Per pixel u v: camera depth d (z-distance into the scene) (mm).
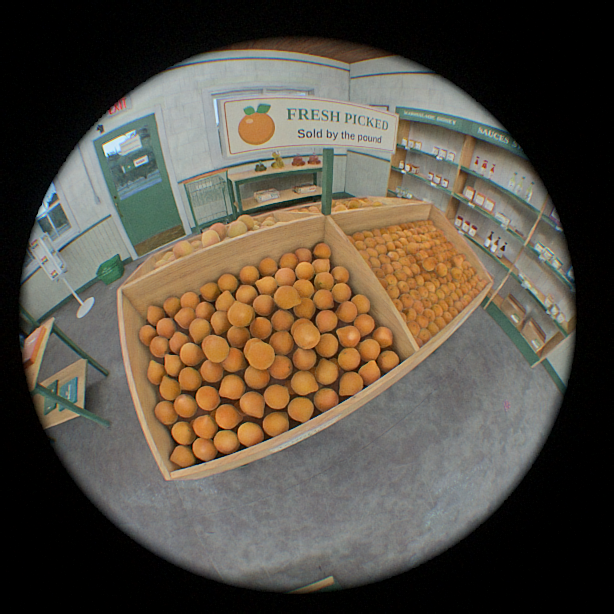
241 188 2714
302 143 507
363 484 902
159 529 602
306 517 785
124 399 1208
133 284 559
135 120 1167
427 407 1174
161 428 471
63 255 1623
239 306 581
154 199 2141
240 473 968
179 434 448
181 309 642
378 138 571
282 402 523
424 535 575
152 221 2347
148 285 597
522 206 979
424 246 917
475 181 1360
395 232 937
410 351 617
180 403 485
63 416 724
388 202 1326
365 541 636
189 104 1390
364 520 739
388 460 983
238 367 574
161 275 604
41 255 1033
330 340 611
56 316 1857
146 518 632
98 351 1486
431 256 887
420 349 600
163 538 562
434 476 846
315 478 953
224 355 535
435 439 1015
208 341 530
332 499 856
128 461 889
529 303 1263
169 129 1529
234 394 529
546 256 836
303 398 542
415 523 655
